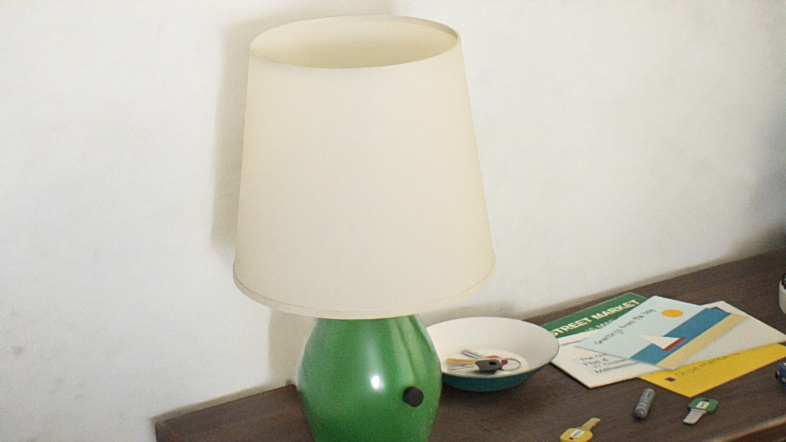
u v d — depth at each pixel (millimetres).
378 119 1717
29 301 1884
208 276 1970
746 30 2237
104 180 1897
